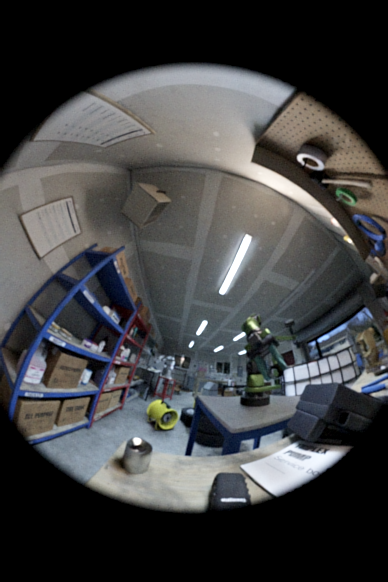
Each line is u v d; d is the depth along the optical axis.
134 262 1.750
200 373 3.461
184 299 2.498
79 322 0.779
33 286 0.276
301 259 1.212
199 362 5.689
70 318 0.660
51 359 0.255
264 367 0.182
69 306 0.648
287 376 0.867
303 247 1.076
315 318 2.160
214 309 2.578
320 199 0.241
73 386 0.330
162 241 1.542
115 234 1.093
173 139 0.274
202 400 0.410
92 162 0.312
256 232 1.178
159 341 5.217
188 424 0.978
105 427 0.360
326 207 0.249
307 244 1.020
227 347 4.901
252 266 1.559
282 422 0.111
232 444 0.091
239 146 0.260
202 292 2.213
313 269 1.201
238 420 0.172
